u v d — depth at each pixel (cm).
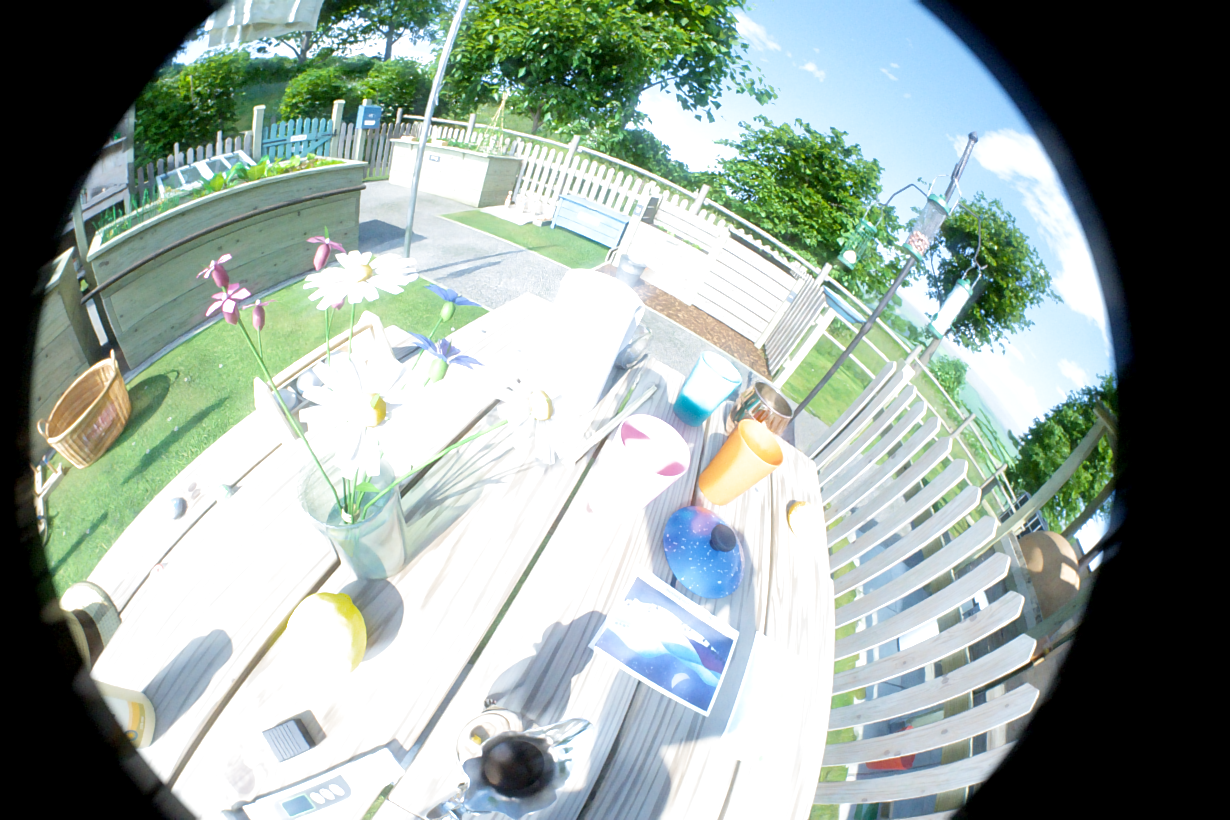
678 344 245.9
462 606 25.1
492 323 54.8
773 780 17.7
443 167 332.4
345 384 9.5
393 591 23.8
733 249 273.5
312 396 8.8
